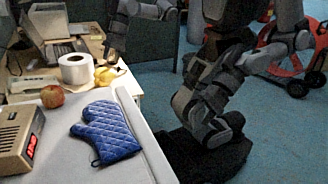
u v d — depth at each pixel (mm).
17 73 1149
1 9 1463
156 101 2260
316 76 2475
